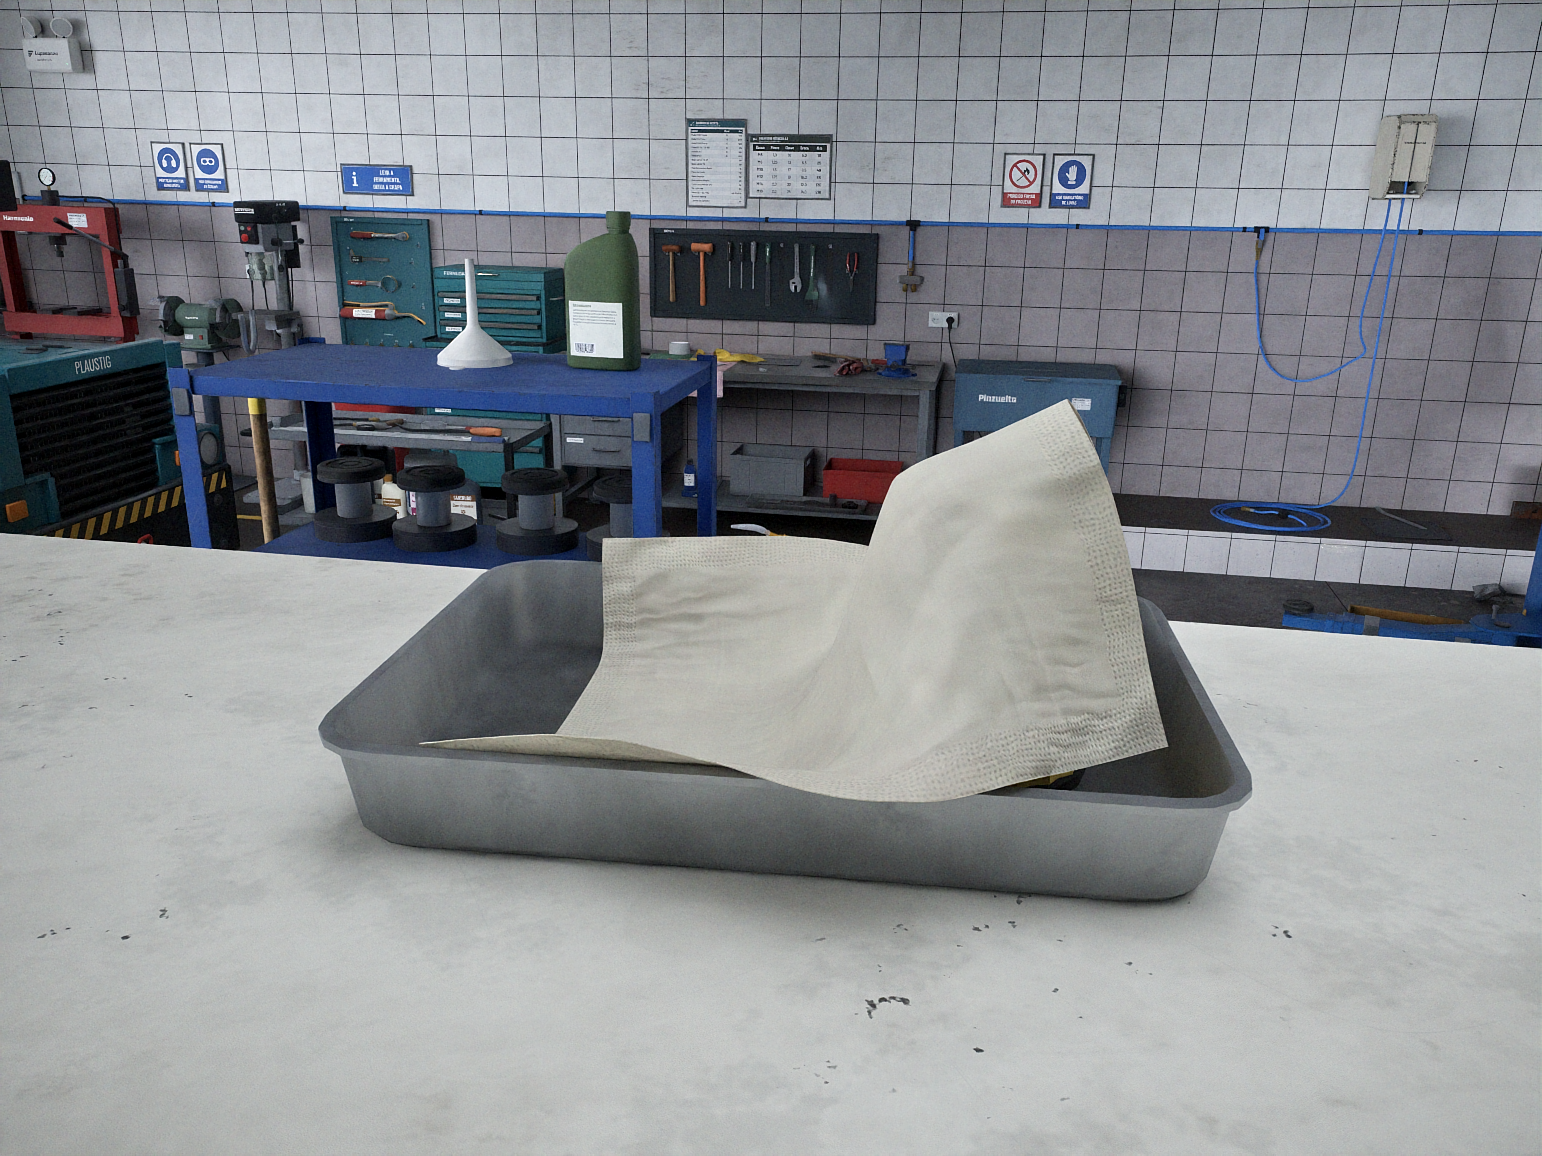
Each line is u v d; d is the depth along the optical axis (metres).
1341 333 6.358
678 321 6.961
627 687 0.591
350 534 2.206
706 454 2.218
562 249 6.960
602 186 6.814
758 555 0.634
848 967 0.394
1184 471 6.703
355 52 6.844
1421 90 5.977
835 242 6.661
